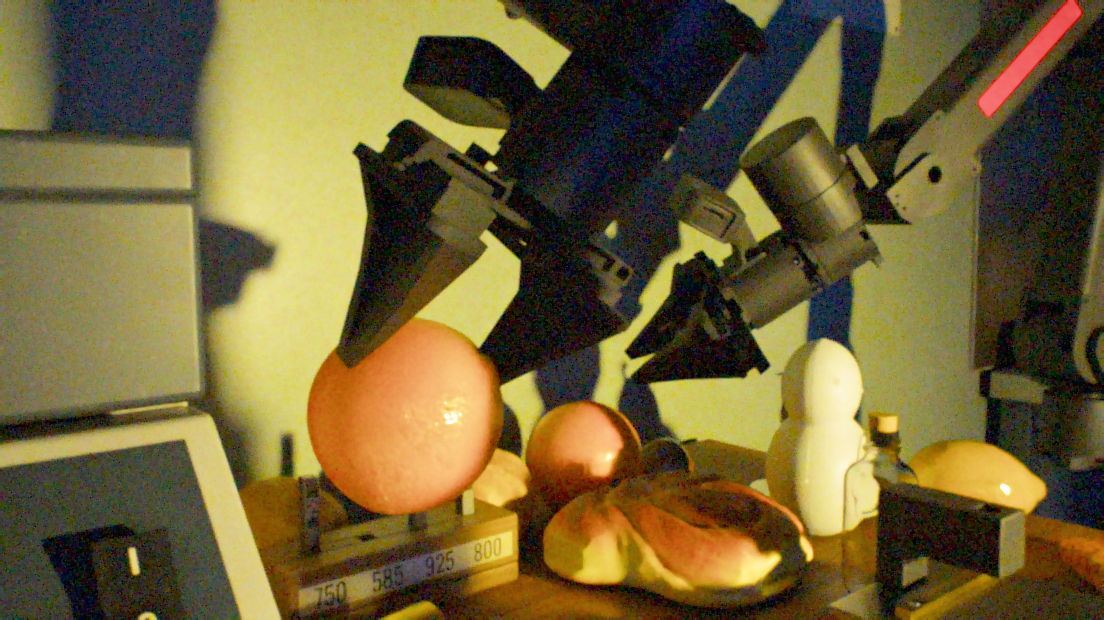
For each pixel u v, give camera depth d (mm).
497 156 369
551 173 353
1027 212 1291
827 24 973
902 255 1098
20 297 232
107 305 246
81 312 242
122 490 238
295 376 616
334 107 622
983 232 1211
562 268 427
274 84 594
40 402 237
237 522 247
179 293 257
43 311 236
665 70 346
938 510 428
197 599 227
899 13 1054
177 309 257
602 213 364
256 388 600
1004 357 1274
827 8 965
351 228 636
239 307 589
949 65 716
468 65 395
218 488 251
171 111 555
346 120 628
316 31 610
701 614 480
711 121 866
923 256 1129
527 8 383
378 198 346
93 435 246
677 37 344
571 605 493
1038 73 690
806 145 626
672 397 855
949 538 425
